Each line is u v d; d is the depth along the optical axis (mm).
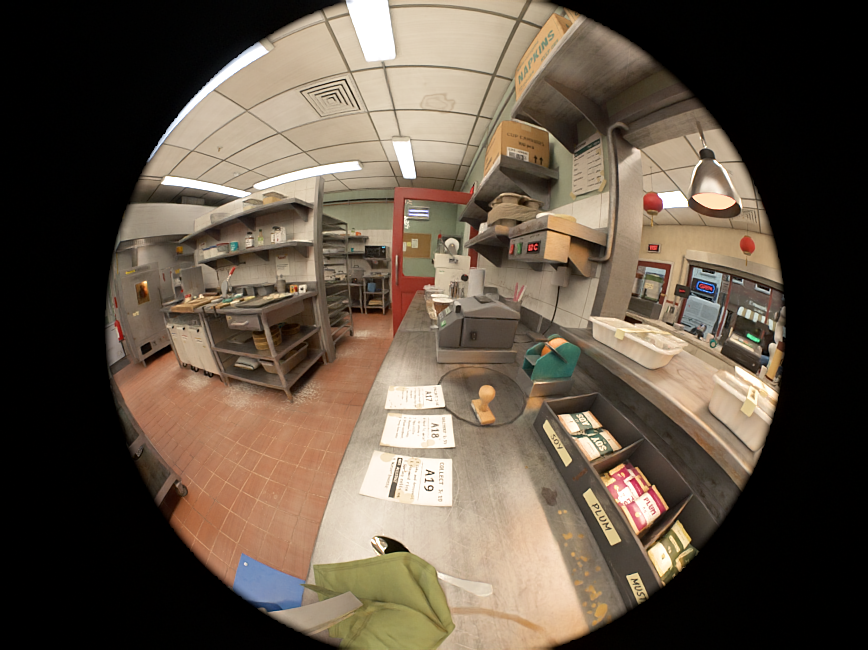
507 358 547
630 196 342
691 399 138
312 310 1709
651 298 1392
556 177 595
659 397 178
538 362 379
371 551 111
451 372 490
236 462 591
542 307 807
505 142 565
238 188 1801
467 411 355
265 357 1062
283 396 1296
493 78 711
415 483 207
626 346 296
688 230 1548
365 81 709
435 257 1465
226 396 1041
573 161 483
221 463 517
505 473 226
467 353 528
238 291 1266
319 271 1592
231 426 807
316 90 643
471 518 163
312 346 1854
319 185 1287
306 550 350
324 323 1769
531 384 393
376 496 180
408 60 547
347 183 2965
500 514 166
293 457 818
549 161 632
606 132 288
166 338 1047
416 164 2420
